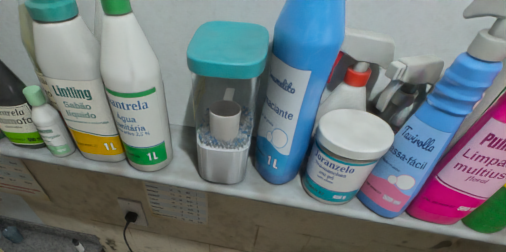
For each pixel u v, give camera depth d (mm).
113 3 319
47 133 478
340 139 384
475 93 297
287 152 425
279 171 458
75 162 520
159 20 440
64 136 499
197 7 415
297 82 343
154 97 401
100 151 494
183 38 453
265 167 472
